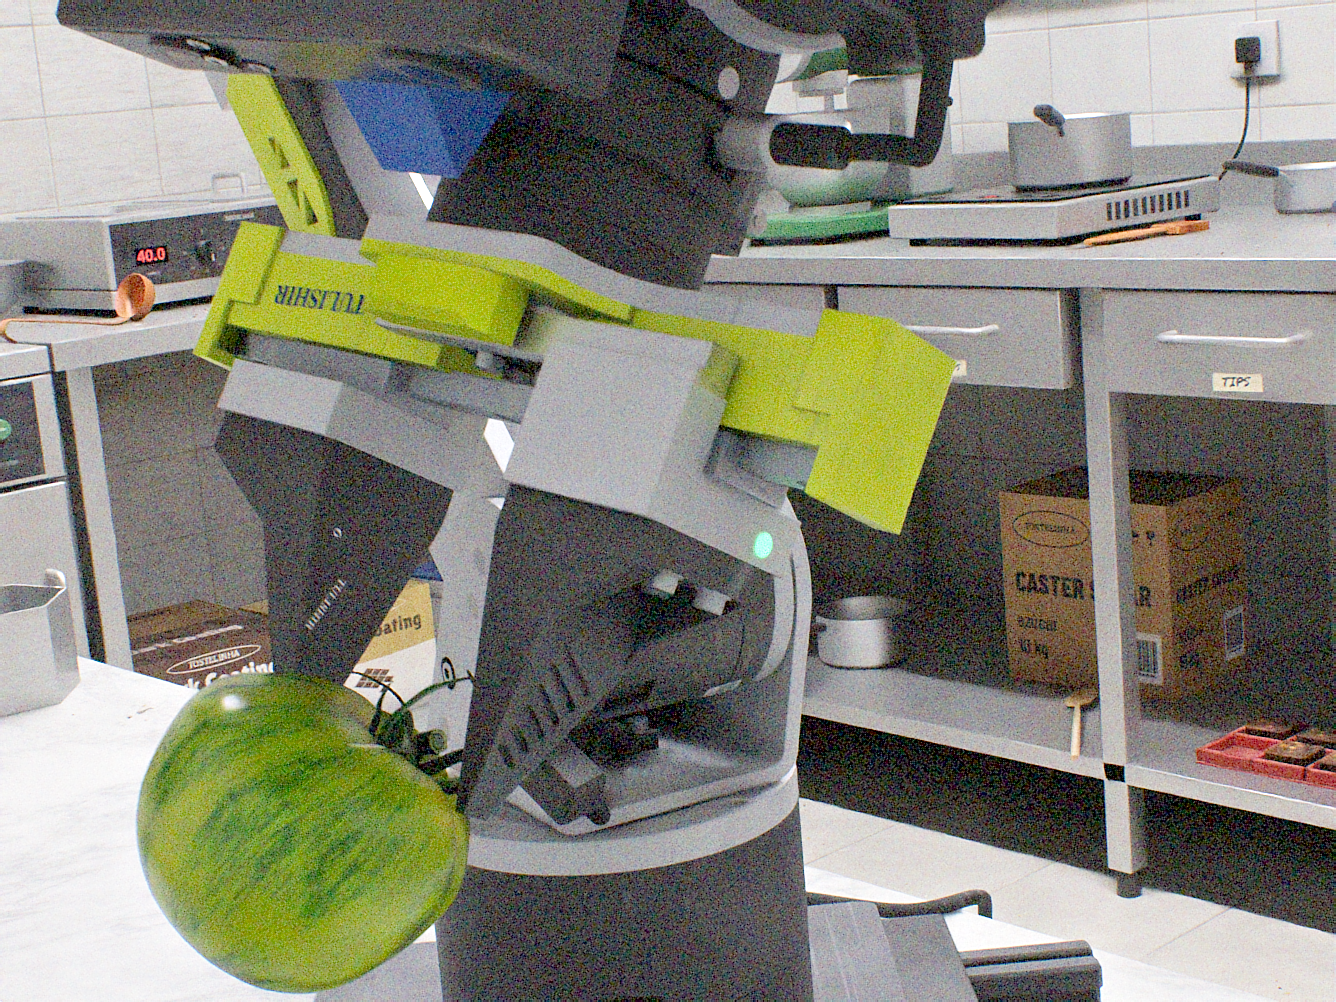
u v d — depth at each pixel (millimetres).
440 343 430
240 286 480
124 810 899
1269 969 2755
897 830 3365
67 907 793
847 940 597
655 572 374
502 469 494
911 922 644
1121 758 2973
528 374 434
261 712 389
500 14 329
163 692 1079
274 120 575
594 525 379
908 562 4016
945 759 3682
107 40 413
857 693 3412
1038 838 3278
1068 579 3313
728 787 515
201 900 379
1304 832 3208
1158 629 3216
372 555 444
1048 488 3363
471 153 396
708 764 526
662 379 376
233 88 600
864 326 364
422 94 385
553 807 474
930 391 372
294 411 439
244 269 481
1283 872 3064
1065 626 3334
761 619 500
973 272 2962
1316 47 3289
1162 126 3517
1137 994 643
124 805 905
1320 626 3479
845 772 3660
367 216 535
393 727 415
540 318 403
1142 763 2968
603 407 383
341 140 550
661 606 403
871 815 3441
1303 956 2784
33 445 2859
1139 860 3010
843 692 3424
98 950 749
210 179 3830
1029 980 617
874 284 3193
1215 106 3437
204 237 3262
